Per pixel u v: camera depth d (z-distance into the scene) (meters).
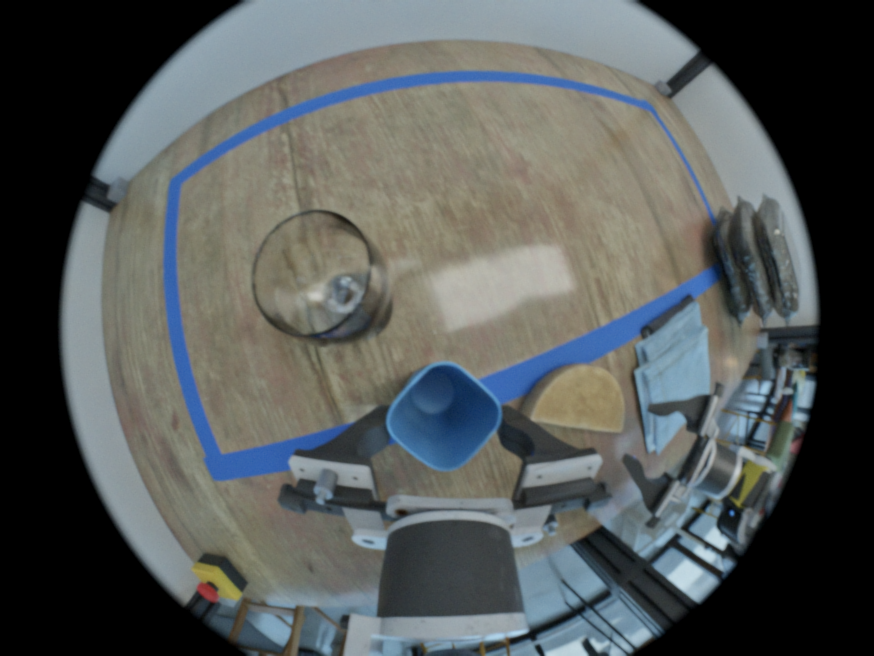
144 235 0.221
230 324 0.243
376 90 0.273
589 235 0.295
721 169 0.365
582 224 0.295
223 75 0.182
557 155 0.297
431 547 0.073
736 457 0.126
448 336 0.269
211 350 0.238
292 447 0.245
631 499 0.291
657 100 0.367
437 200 0.275
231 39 0.127
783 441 0.462
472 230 0.277
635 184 0.315
